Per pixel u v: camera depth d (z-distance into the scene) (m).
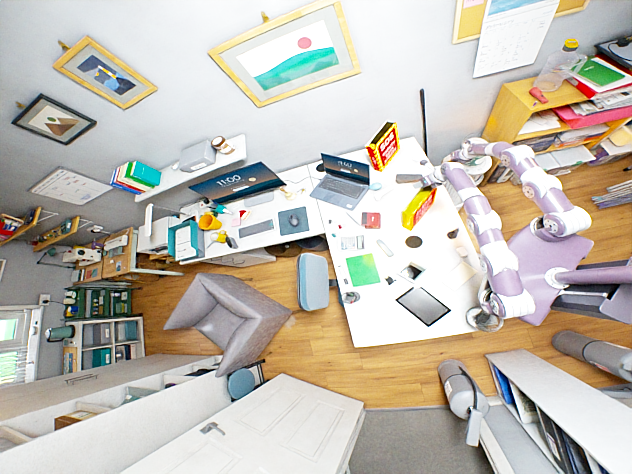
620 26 0.732
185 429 1.165
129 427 0.930
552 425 0.701
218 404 1.457
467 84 1.064
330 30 0.730
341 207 1.487
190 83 0.882
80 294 2.184
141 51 0.697
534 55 0.858
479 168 1.534
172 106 0.984
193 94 0.943
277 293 2.242
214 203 1.753
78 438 0.748
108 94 0.829
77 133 0.982
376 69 0.945
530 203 1.729
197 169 1.298
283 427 1.198
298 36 0.740
